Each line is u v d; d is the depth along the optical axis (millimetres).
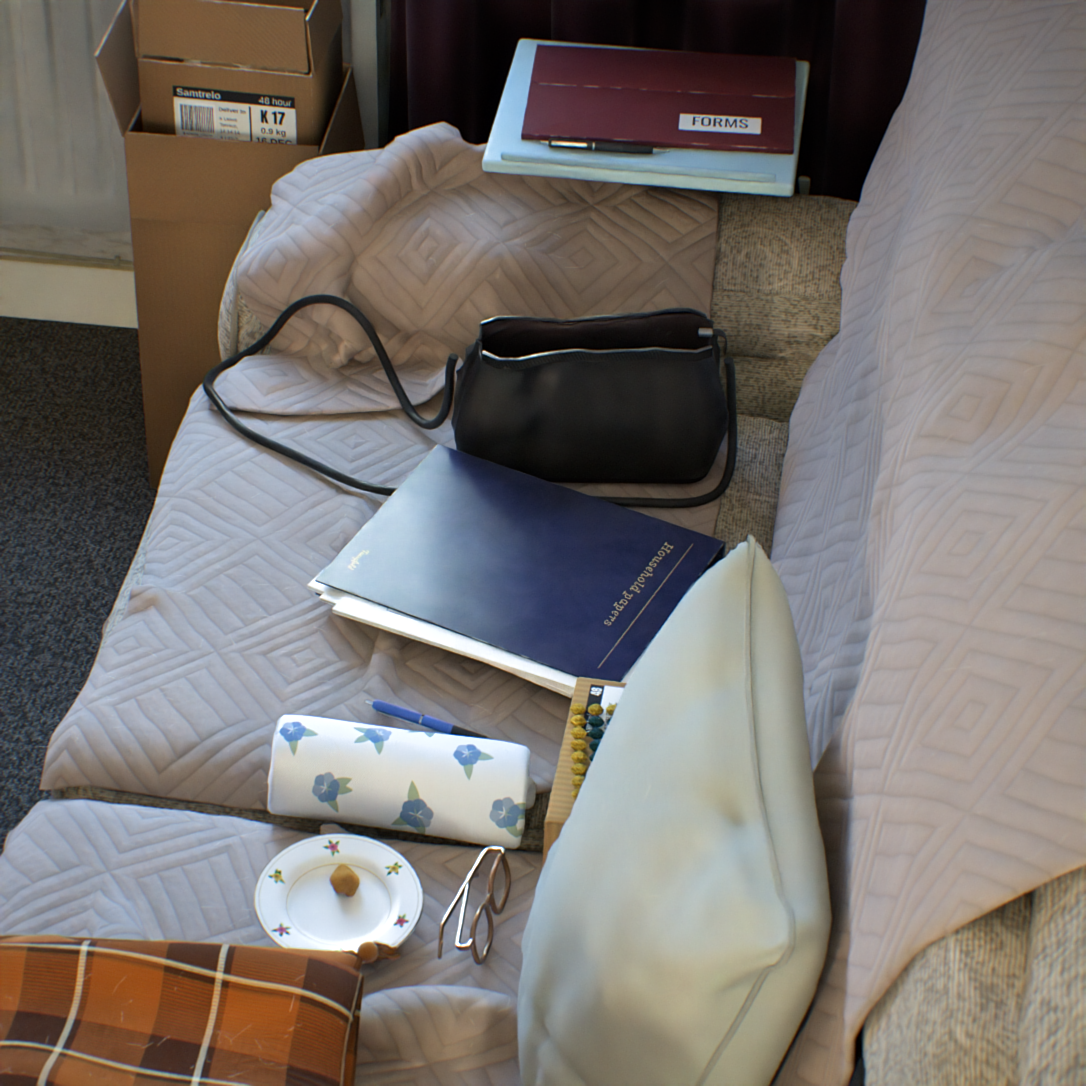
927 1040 1679
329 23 3467
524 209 3189
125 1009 2221
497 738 2676
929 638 1966
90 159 3796
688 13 3561
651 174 3112
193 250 3533
